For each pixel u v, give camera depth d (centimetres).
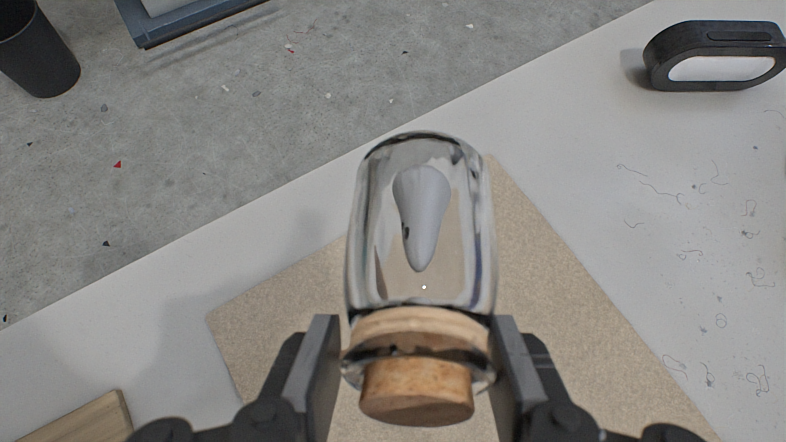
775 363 46.2
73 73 167.0
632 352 45.9
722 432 43.3
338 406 43.1
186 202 150.4
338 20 186.1
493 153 55.8
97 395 43.2
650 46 57.4
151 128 162.1
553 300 48.0
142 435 8.0
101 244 143.5
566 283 48.8
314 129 163.6
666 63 55.2
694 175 55.3
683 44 53.6
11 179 152.2
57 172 153.7
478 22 187.8
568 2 194.5
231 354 44.9
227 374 44.4
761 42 53.3
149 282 48.0
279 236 50.6
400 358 10.4
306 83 172.2
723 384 45.2
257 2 170.4
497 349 11.1
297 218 51.5
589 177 54.8
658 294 49.0
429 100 170.4
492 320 12.0
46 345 45.0
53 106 165.1
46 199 149.4
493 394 11.6
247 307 46.8
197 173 155.0
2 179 152.1
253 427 8.3
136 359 44.7
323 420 10.5
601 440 8.5
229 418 42.8
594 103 59.5
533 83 60.6
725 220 52.9
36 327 45.7
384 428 42.5
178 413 42.8
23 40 143.2
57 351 44.8
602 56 63.0
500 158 55.5
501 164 55.2
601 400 43.9
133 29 171.7
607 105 59.4
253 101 168.1
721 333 47.3
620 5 194.8
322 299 47.4
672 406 43.7
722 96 60.7
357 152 55.3
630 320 47.7
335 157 159.0
